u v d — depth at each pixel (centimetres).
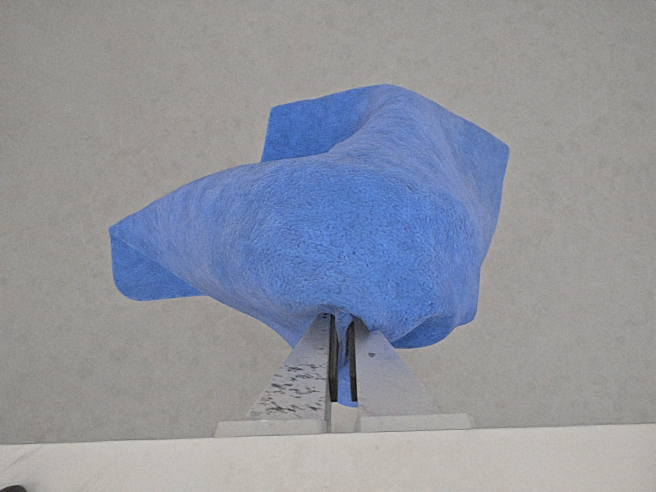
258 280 14.2
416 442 6.6
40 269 27.9
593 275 28.0
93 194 28.1
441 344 27.8
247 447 6.8
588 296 27.9
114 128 28.3
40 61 28.4
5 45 28.5
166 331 27.7
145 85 28.4
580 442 6.4
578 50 28.6
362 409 9.6
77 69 28.4
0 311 27.7
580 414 27.6
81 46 28.5
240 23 28.6
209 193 18.9
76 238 28.0
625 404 27.7
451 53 28.6
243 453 6.7
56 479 6.5
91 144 28.2
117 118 28.3
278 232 14.3
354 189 14.6
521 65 28.6
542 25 28.7
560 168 28.3
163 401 27.5
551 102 28.5
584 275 28.0
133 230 26.6
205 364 27.6
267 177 15.9
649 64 28.6
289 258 13.6
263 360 27.7
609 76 28.6
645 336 27.9
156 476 6.4
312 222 14.2
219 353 27.7
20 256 27.9
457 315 15.1
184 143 28.3
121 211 28.0
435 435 6.7
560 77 28.6
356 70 28.5
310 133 27.8
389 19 28.7
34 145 28.2
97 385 27.6
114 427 27.4
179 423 27.5
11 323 27.7
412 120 20.0
